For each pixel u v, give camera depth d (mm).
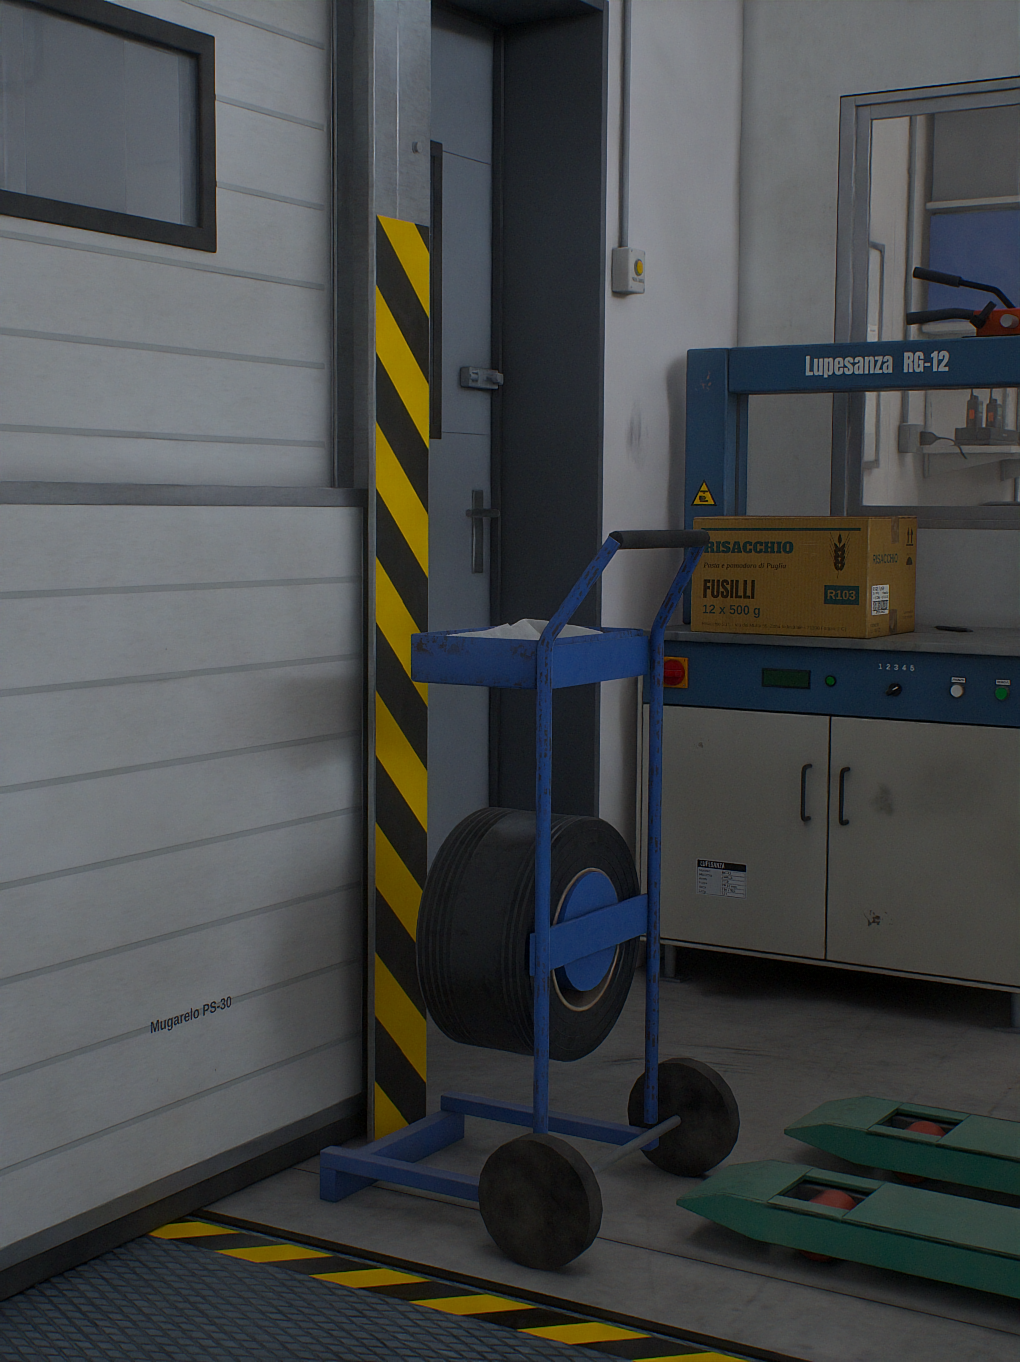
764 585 4095
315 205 3114
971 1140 2988
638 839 4311
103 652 2668
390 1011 3232
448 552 4179
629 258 4166
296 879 3064
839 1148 3051
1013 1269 2526
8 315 2570
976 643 3892
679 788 4248
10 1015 2555
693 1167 3062
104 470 2737
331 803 3133
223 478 2957
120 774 2709
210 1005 2897
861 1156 3033
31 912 2577
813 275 4633
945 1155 2962
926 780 3956
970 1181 2945
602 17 4099
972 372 4065
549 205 4196
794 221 4648
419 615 3245
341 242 3155
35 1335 2478
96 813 2672
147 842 2764
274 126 3019
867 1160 3028
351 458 3207
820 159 4604
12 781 2536
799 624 4062
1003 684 3861
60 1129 2646
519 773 4335
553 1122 3125
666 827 4271
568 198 4171
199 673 2839
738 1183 2779
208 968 2892
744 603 4121
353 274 3187
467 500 4233
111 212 2717
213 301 2917
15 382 2587
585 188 4148
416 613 3237
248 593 2927
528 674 2729
